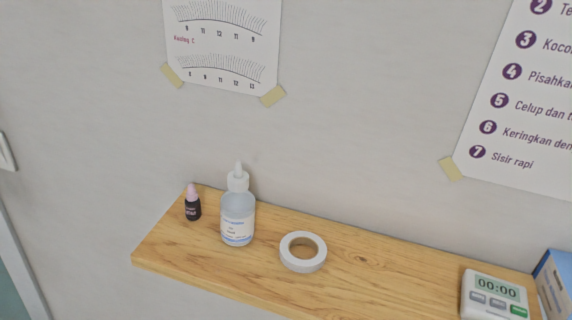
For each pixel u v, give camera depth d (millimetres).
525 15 375
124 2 496
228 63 497
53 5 531
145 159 634
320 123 505
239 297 476
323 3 426
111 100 590
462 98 435
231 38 478
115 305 925
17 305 1896
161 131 592
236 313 788
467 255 545
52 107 636
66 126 650
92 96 597
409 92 449
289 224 566
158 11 489
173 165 622
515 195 476
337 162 528
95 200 732
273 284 482
